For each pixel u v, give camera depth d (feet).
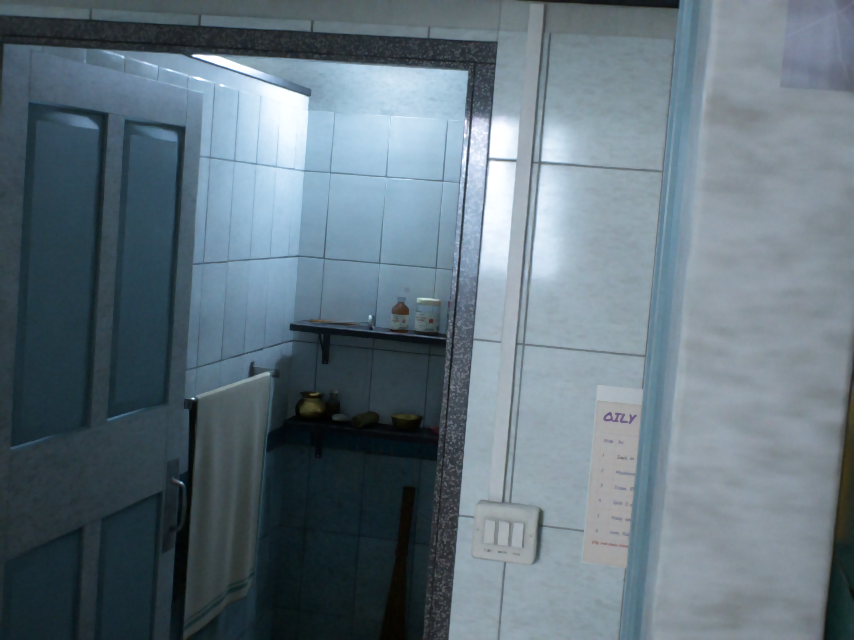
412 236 15.263
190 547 12.149
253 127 13.595
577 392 7.271
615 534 7.237
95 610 10.092
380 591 15.637
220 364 13.298
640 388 7.201
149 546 10.963
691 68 1.777
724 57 0.848
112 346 9.992
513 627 7.433
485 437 7.389
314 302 15.554
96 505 9.938
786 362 0.855
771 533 0.865
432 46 7.305
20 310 8.659
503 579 7.432
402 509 15.324
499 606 7.441
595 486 7.243
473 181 7.311
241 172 13.370
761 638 0.871
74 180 9.159
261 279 14.309
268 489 15.275
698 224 0.859
